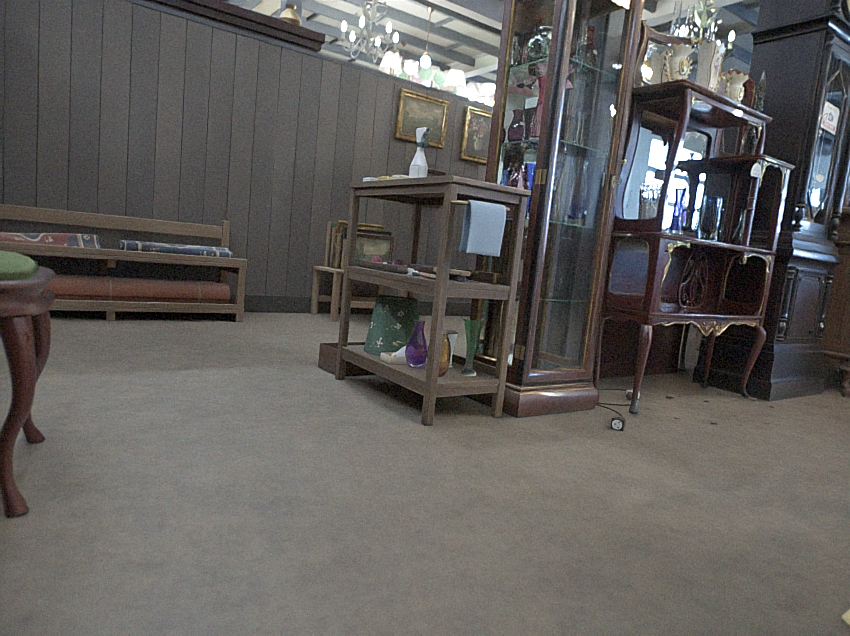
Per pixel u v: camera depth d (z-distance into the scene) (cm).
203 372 231.7
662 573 112.5
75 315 331.9
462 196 223.9
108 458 140.1
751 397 291.8
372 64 904.3
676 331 334.4
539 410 216.2
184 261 342.7
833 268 313.9
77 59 335.7
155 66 358.7
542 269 209.6
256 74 393.6
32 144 330.0
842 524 144.8
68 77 334.6
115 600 88.4
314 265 439.6
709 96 228.5
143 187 365.5
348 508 126.5
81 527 108.0
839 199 306.3
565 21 196.5
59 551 99.7
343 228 428.8
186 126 374.0
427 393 190.1
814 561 123.7
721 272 297.2
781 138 289.2
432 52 821.5
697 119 263.8
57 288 311.5
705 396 283.0
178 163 374.8
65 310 345.4
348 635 85.8
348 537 114.2
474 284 193.6
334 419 188.1
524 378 212.0
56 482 125.0
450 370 214.0
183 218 381.7
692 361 393.9
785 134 287.7
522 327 211.6
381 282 215.2
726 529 135.1
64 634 80.2
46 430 153.9
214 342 294.3
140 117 358.5
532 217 207.9
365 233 418.8
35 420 160.4
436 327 186.9
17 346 104.6
